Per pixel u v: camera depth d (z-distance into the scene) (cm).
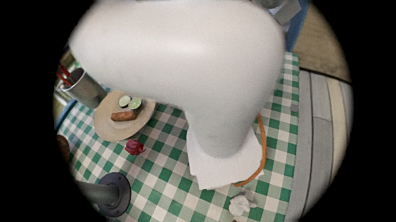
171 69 6.6
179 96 7.7
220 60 5.9
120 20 7.2
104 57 7.9
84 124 38.0
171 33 6.2
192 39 5.9
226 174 20.2
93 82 37.1
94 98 38.2
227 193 24.8
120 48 7.3
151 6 7.0
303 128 101.2
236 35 5.5
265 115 32.9
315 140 94.5
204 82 6.5
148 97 9.5
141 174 28.5
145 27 6.6
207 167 21.1
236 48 5.6
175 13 6.2
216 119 8.7
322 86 120.2
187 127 33.6
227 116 8.2
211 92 6.8
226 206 23.6
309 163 86.6
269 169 26.2
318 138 94.9
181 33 6.0
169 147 31.3
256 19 5.6
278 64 6.6
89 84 35.5
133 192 26.5
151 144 32.2
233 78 6.2
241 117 8.4
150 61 6.8
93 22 7.8
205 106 7.7
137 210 24.4
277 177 25.1
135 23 6.8
